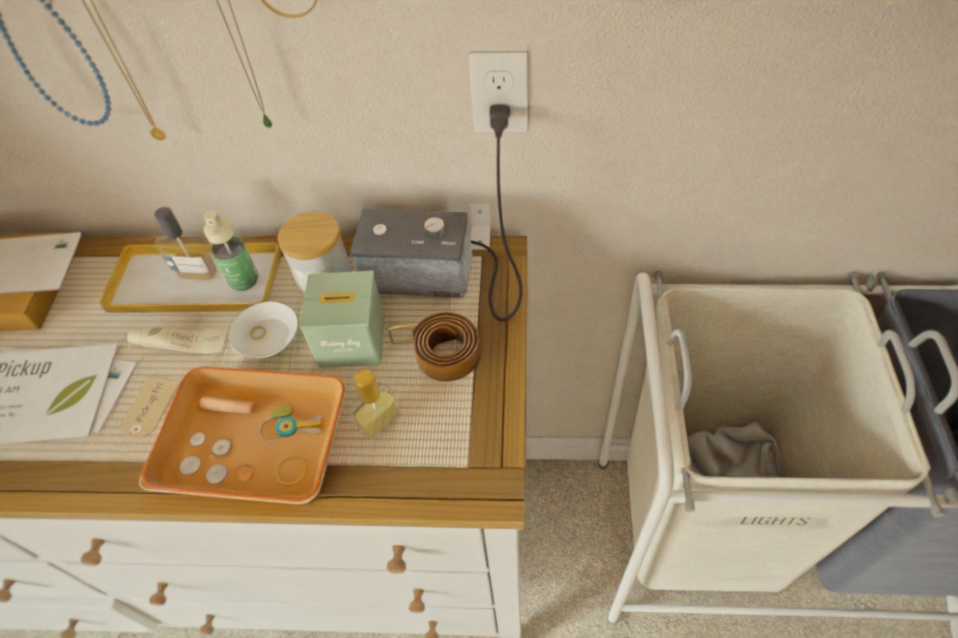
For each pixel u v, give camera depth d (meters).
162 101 0.867
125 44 0.804
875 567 1.163
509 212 1.006
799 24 0.758
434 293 0.931
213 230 0.876
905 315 1.096
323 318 0.819
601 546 1.512
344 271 0.952
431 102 0.856
